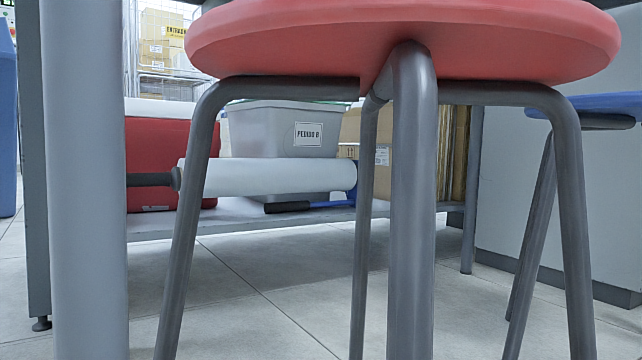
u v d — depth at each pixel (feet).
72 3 0.533
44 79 0.556
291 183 3.518
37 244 2.399
